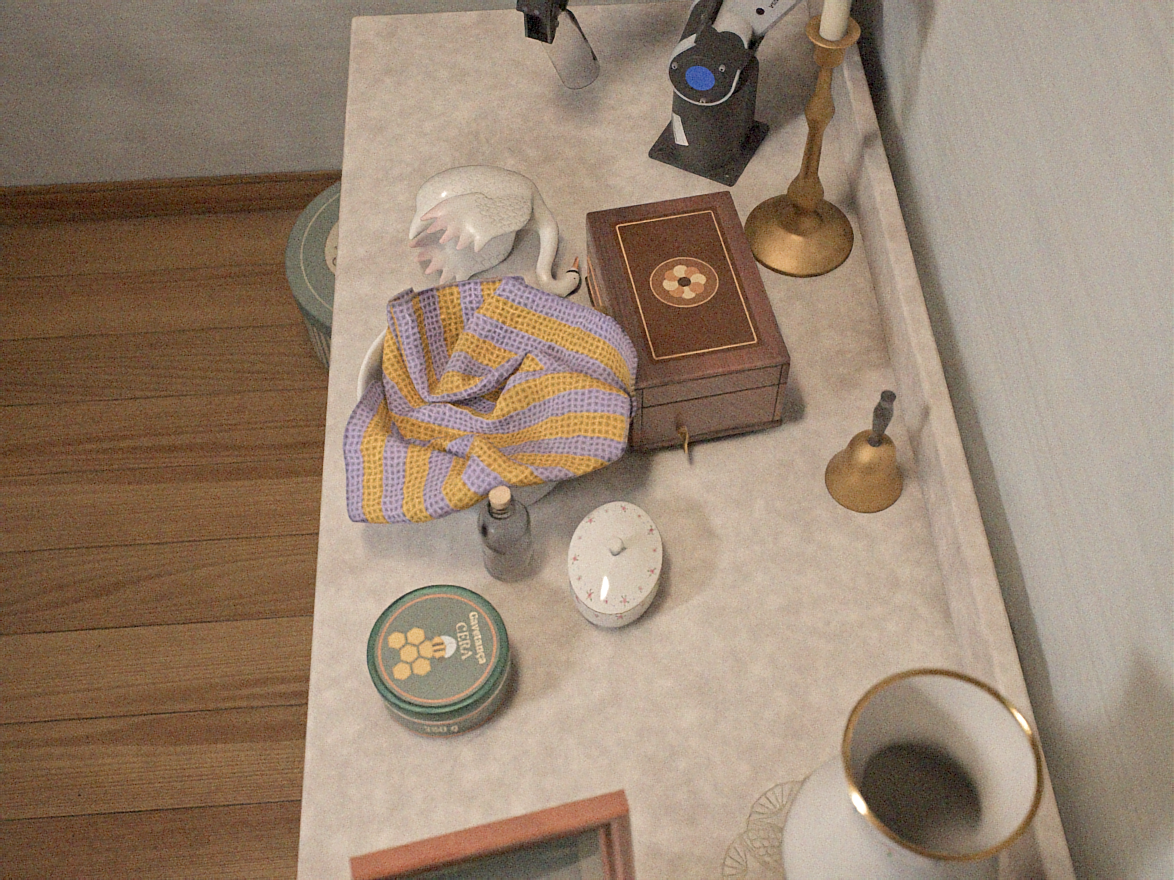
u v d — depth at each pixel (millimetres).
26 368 2261
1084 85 775
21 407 2215
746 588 989
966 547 930
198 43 2149
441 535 1016
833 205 1199
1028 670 932
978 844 646
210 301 2343
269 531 2079
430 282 1159
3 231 2439
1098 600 800
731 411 1031
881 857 679
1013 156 901
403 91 1297
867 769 818
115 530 2081
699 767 912
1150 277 704
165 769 1862
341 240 1188
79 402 2220
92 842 1805
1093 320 783
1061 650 866
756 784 905
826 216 1177
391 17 1360
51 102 2229
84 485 2128
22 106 2232
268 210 2462
